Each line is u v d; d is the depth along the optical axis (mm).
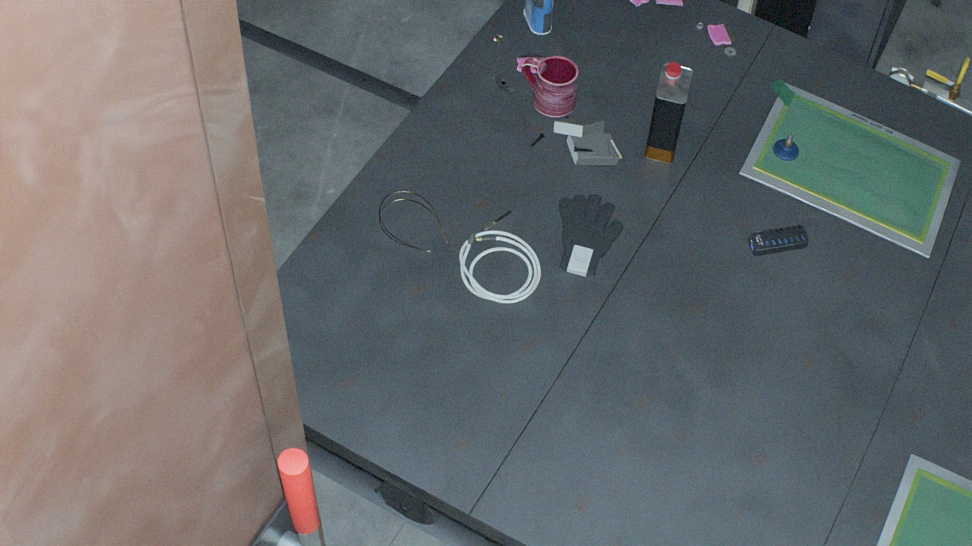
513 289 2512
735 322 2481
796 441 2326
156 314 926
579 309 2489
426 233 2586
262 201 999
